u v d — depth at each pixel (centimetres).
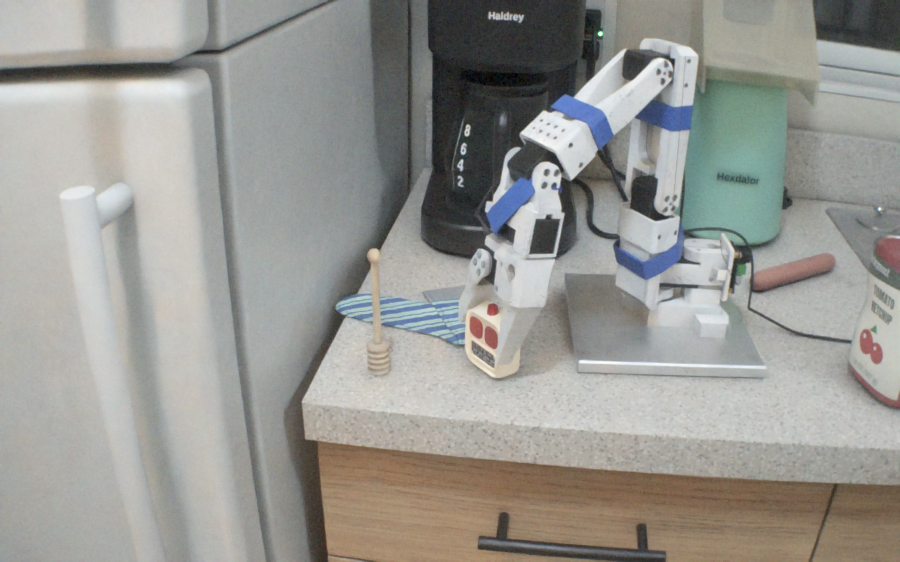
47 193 49.1
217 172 51.9
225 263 54.5
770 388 70.3
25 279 52.2
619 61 67.1
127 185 48.0
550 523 72.5
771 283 87.0
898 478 63.1
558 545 68.5
